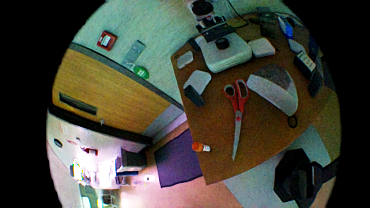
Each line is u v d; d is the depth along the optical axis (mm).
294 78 134
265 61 195
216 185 921
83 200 1816
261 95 194
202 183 1010
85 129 626
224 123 245
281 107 155
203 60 338
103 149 1177
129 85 700
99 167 1818
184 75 378
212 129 261
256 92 203
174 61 465
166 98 876
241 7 219
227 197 824
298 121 129
